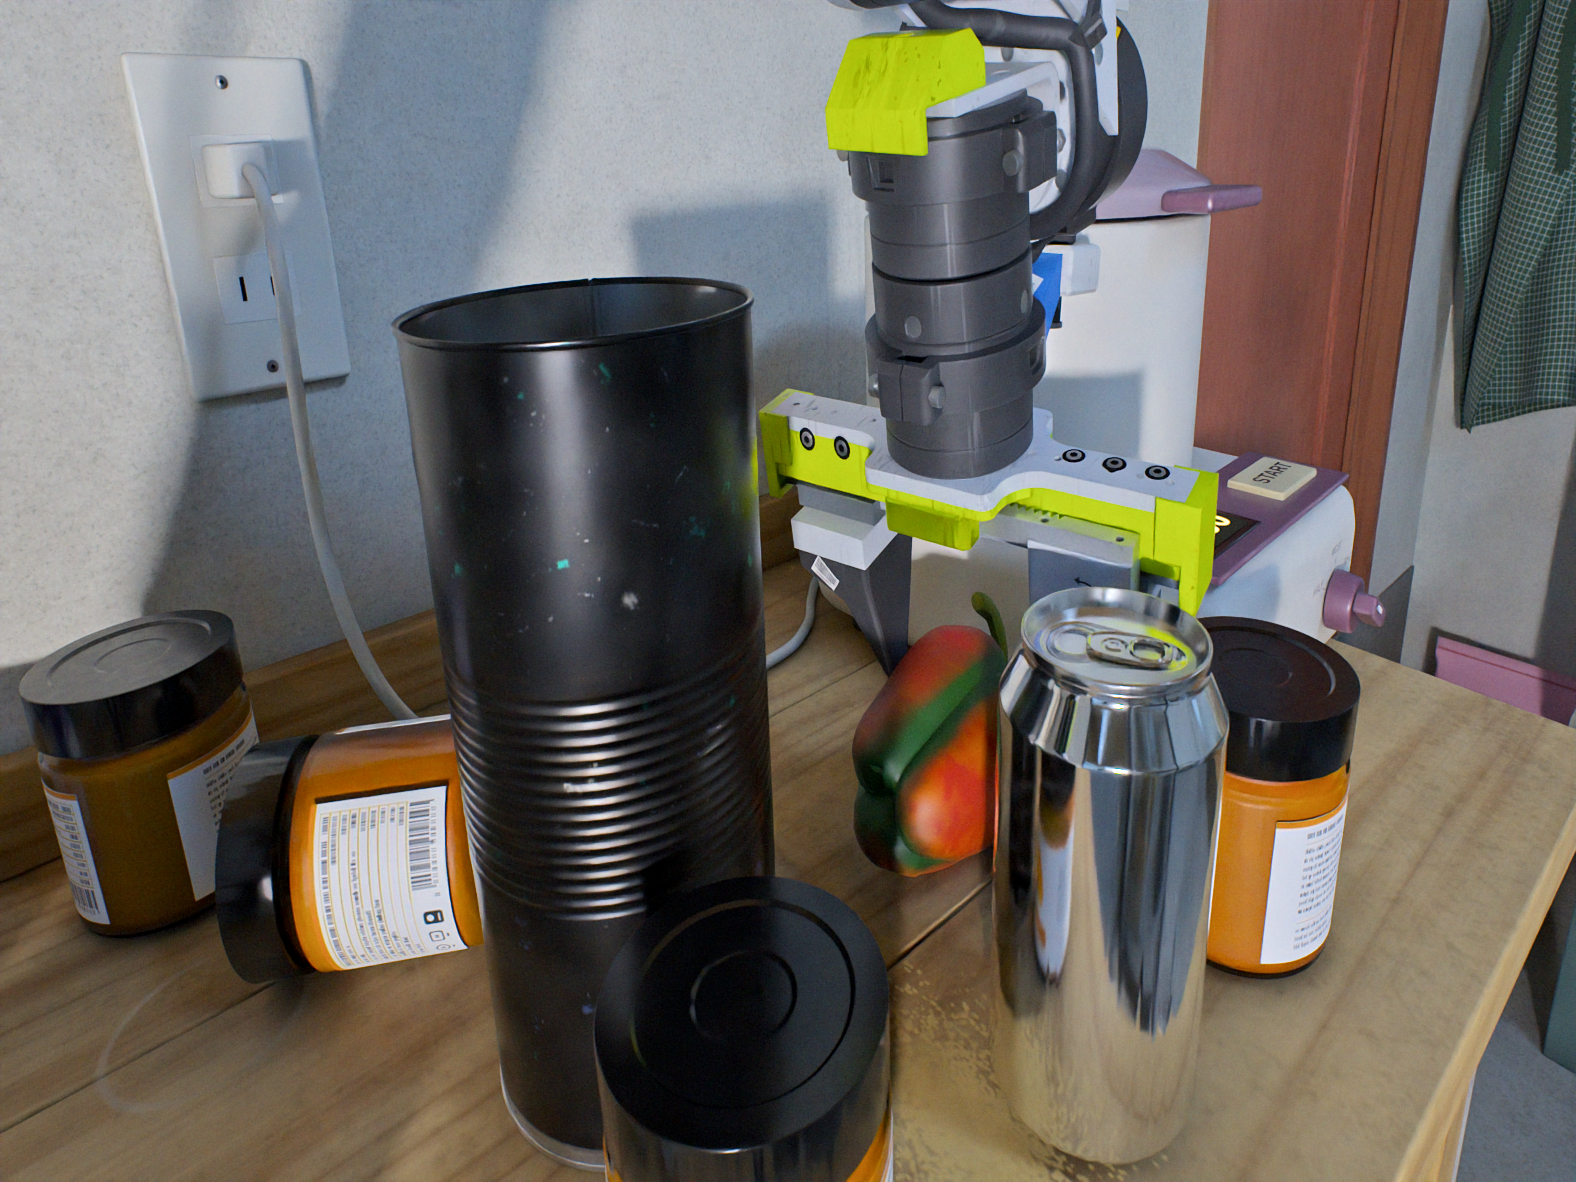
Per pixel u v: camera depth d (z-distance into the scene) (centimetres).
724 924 22.7
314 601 47.4
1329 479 48.7
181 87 39.6
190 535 43.3
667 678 24.0
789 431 37.9
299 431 37.1
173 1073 30.8
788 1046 19.6
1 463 38.4
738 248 61.3
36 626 40.1
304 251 43.7
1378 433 158.8
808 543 38.0
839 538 36.8
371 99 45.2
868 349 31.9
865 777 35.2
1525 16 146.1
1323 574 46.7
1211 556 30.5
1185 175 45.1
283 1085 30.2
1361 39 139.6
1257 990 32.3
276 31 42.1
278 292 37.1
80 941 36.1
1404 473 169.2
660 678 23.9
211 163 39.1
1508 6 152.4
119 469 41.1
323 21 43.3
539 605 22.6
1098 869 23.7
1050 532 30.8
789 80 61.7
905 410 30.0
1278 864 30.9
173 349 41.6
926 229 28.4
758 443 65.4
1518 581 169.7
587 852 24.4
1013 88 28.6
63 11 37.3
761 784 28.1
